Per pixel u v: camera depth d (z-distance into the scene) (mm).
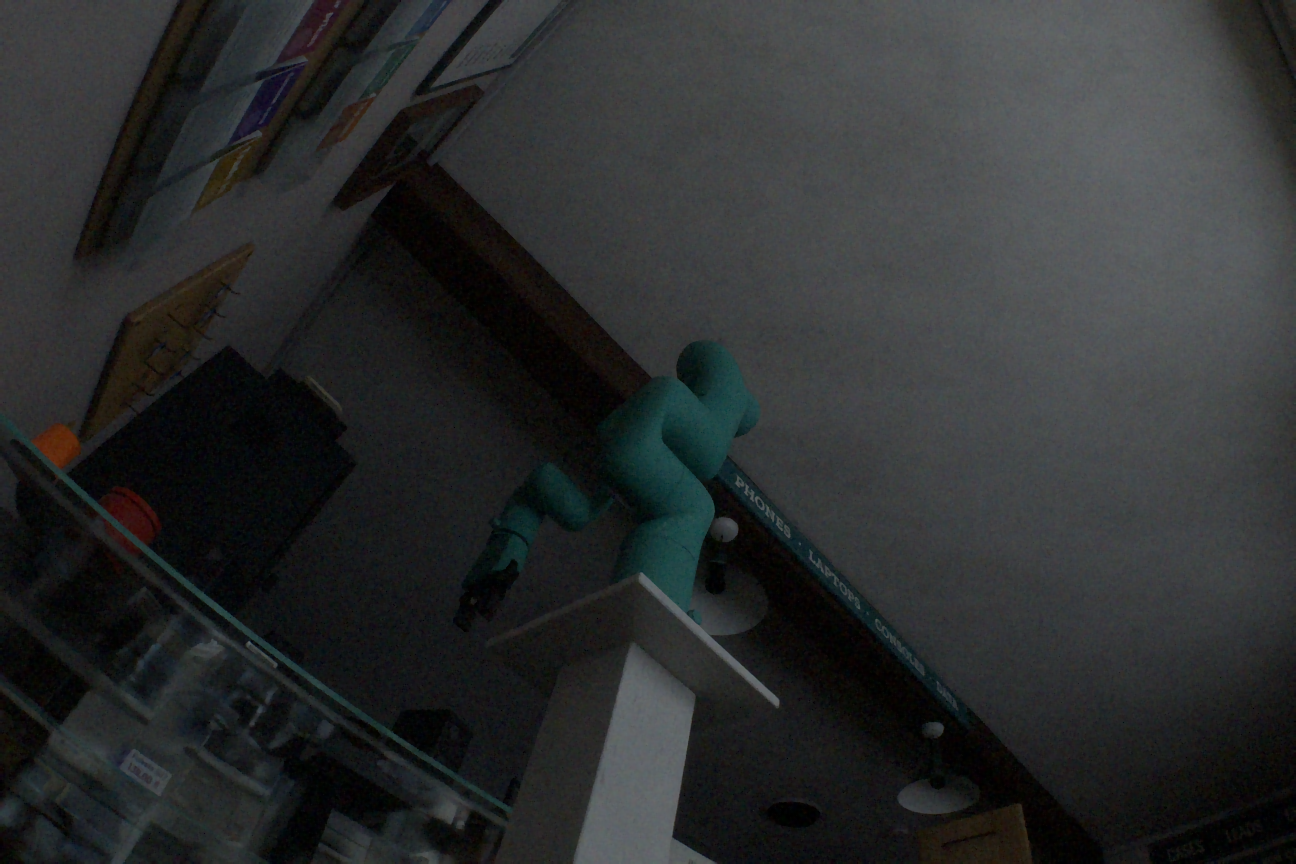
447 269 1827
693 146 1687
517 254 1888
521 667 696
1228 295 1582
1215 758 2689
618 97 1650
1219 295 1589
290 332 2193
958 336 1830
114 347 899
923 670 2496
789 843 3725
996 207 1614
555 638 655
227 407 1467
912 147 1580
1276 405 1712
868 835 3525
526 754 3623
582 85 1648
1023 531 2154
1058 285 1687
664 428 901
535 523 1227
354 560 2916
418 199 1726
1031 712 2678
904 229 1698
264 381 1578
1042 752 2833
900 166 1612
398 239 1802
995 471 2047
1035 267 1675
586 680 630
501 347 2139
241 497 1390
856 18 1441
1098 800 3012
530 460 2379
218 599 787
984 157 1554
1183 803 2943
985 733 2718
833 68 1515
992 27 1384
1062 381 1835
